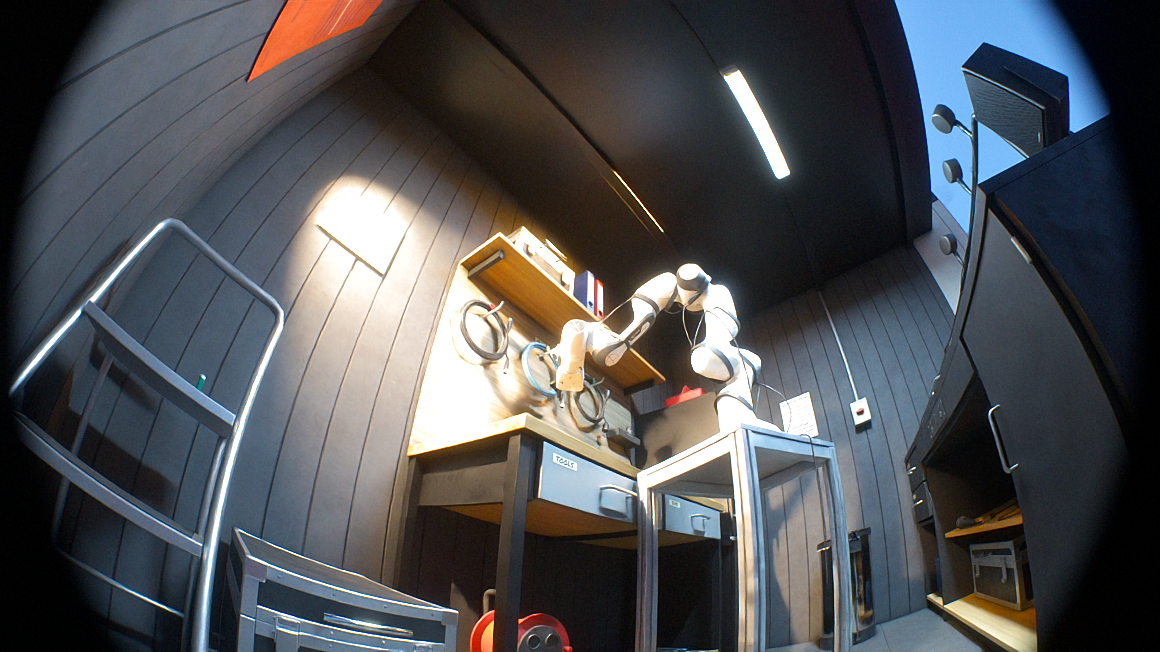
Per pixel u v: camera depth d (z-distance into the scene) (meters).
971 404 0.619
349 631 0.334
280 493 0.671
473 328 1.477
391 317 1.197
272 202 0.899
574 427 1.745
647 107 1.659
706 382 2.741
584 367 1.997
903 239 2.046
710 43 1.308
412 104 1.628
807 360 2.287
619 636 1.366
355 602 0.371
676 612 1.404
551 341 1.855
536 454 0.844
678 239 2.288
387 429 1.033
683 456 0.913
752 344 2.646
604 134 1.792
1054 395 0.210
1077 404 0.154
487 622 0.783
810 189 1.901
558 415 1.689
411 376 1.182
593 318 1.775
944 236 1.309
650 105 1.649
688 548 1.589
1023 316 0.286
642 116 1.700
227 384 0.651
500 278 1.601
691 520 1.256
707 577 1.436
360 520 0.828
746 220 2.134
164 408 0.468
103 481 0.154
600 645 1.255
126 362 0.321
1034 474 0.251
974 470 0.890
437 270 1.446
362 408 0.990
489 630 0.753
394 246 1.293
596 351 1.370
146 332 0.466
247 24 0.336
